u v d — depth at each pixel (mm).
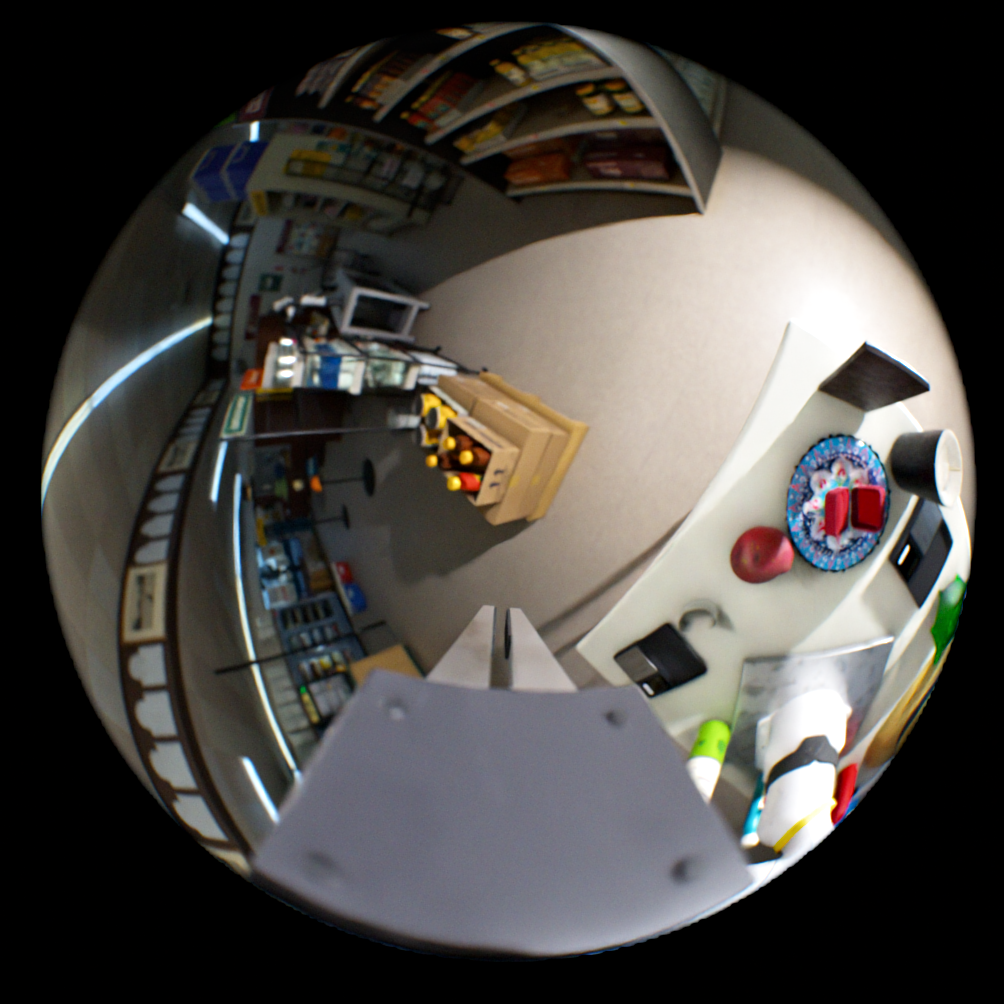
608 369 1124
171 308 1720
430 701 58
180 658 1144
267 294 5113
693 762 247
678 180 531
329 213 1806
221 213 1804
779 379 237
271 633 4709
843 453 175
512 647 122
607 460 1197
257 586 5782
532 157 825
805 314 494
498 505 1128
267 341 2491
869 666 110
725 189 486
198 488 3031
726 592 320
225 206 1768
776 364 236
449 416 1086
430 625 2651
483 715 56
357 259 2663
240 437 862
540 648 121
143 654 729
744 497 297
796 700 198
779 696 226
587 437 1250
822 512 208
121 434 1112
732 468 305
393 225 2182
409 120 466
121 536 1075
